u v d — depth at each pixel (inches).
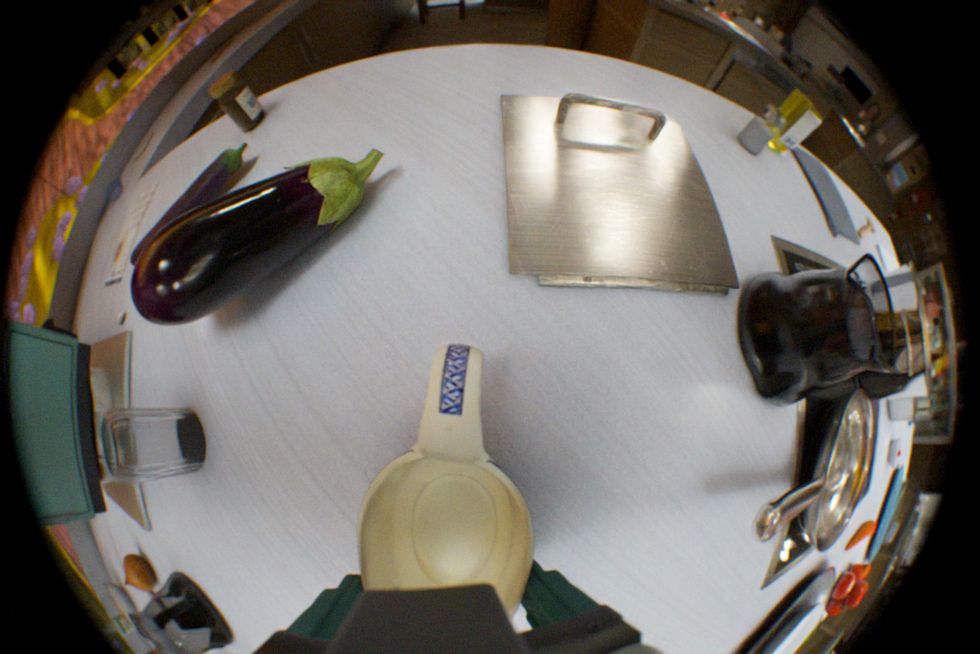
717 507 6.34
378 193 8.05
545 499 6.62
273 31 17.79
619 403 6.98
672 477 6.60
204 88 13.16
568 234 7.46
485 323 7.35
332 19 29.63
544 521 6.52
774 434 6.62
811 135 35.65
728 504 6.33
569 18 40.63
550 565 6.29
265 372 7.21
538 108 8.37
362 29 42.60
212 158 9.09
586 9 36.71
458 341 7.28
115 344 7.05
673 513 6.41
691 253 7.39
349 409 7.03
